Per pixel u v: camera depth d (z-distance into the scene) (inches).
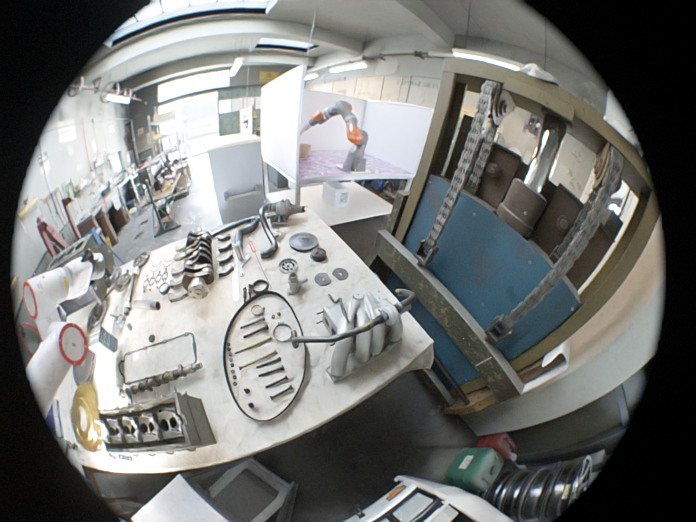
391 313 18.70
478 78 12.50
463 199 26.26
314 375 19.92
